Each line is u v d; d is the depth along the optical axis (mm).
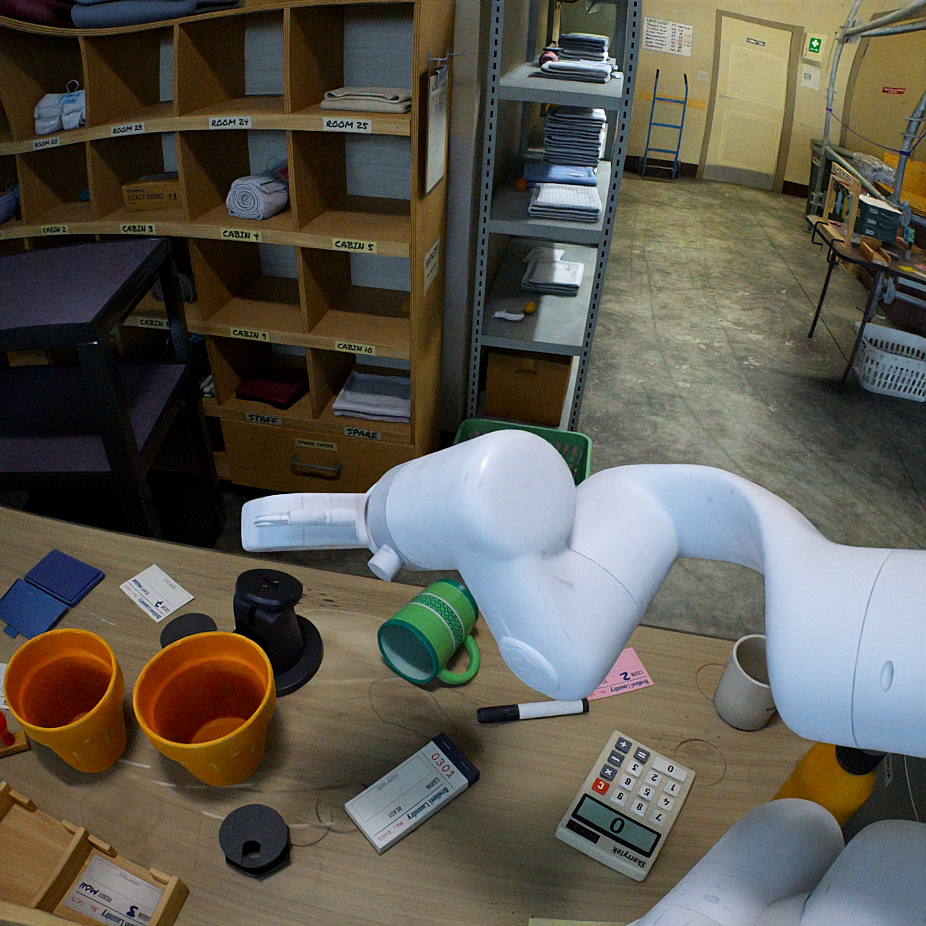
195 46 1661
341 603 927
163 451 2551
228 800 694
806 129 6695
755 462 2860
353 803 686
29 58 1773
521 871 649
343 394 2264
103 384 1387
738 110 6797
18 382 1871
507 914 610
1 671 787
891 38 5899
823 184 5820
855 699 226
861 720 225
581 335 2577
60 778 679
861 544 2451
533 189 2512
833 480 2778
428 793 699
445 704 806
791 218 6310
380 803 688
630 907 613
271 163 2166
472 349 2588
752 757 757
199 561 981
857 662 226
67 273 1556
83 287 1478
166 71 2013
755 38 6204
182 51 1607
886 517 2588
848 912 271
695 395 3310
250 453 2336
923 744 206
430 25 1564
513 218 2318
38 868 581
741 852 373
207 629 833
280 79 1996
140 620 887
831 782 496
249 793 703
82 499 2182
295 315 2138
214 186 1986
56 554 958
